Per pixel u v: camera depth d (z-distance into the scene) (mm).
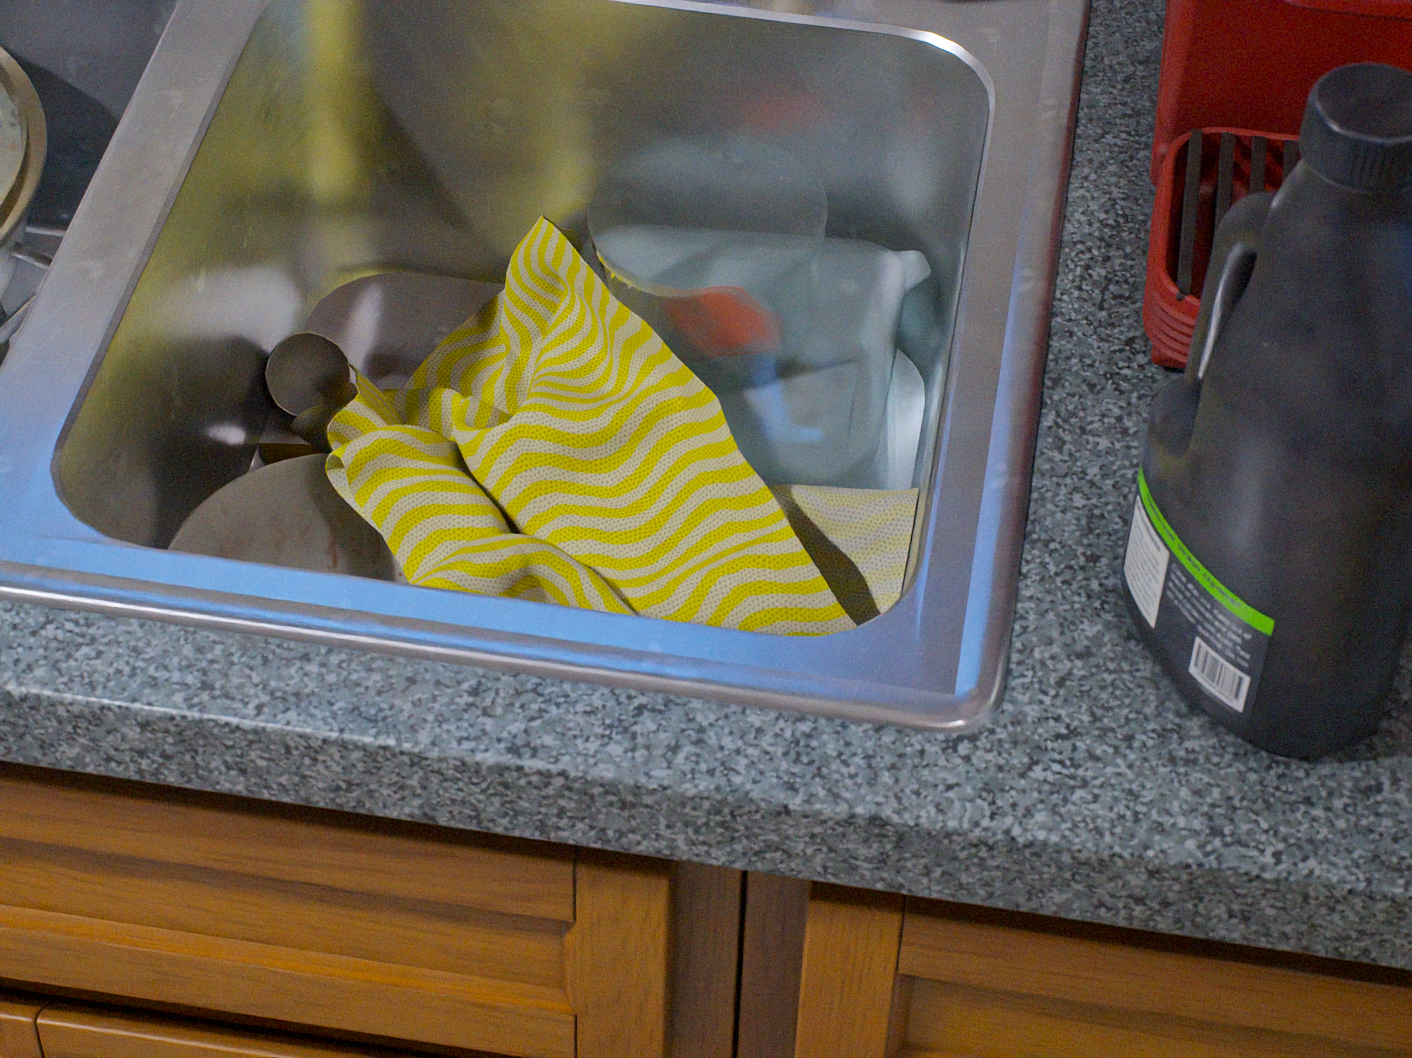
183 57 1360
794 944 1184
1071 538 1164
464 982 1216
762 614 1299
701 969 1207
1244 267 1030
